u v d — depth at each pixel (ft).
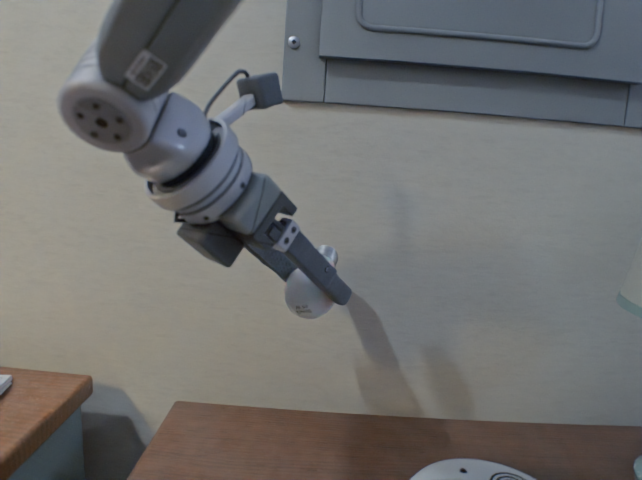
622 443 1.526
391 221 1.635
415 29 1.475
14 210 1.651
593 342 1.693
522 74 1.533
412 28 1.476
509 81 1.537
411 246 1.648
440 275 1.663
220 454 1.365
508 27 1.476
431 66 1.535
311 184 1.620
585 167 1.595
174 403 1.637
